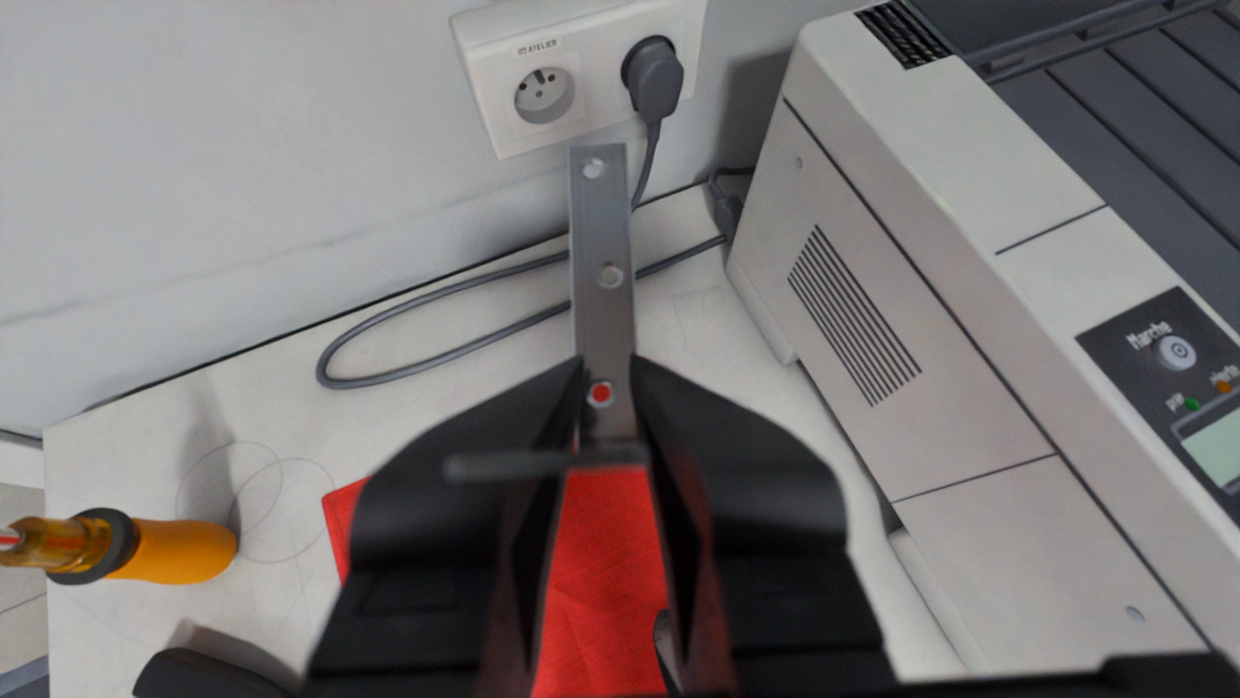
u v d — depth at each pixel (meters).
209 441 0.389
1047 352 0.199
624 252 0.160
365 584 0.066
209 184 0.320
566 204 0.485
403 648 0.060
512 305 0.445
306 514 0.371
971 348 0.233
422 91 0.331
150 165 0.296
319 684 0.057
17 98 0.245
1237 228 0.251
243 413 0.399
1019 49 0.271
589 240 0.160
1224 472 0.174
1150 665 0.063
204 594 0.348
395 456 0.077
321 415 0.400
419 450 0.080
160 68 0.260
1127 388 0.186
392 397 0.408
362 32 0.287
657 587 0.358
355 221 0.393
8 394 0.383
